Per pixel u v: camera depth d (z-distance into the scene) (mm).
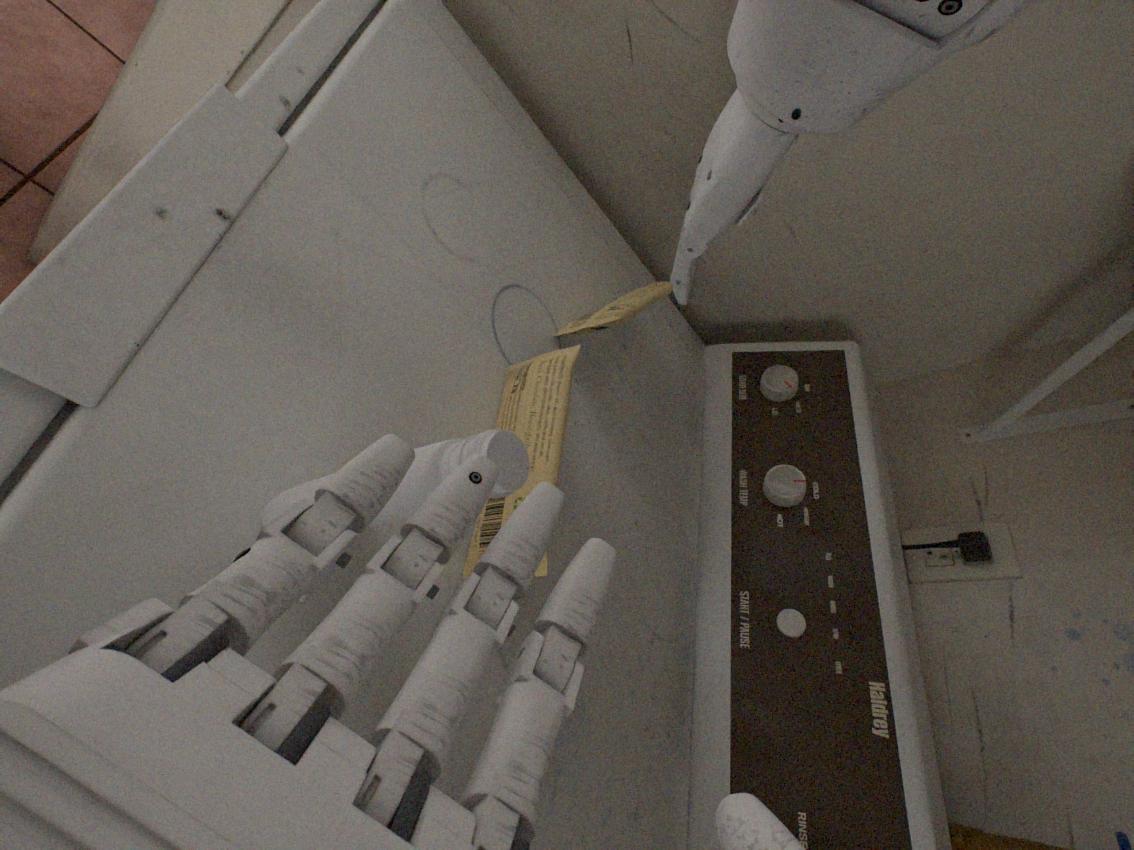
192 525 235
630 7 507
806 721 495
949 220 628
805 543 581
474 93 463
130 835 55
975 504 707
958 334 763
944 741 609
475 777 102
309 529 117
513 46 551
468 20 538
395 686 290
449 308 383
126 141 700
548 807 352
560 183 553
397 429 327
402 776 91
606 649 434
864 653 514
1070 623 596
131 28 1149
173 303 249
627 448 527
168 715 71
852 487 603
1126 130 524
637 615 478
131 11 1156
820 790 466
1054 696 575
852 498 596
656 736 460
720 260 725
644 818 424
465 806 99
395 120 383
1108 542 610
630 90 567
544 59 556
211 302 261
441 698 105
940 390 808
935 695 634
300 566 109
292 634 256
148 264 242
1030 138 544
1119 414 660
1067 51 482
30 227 947
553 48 546
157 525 225
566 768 371
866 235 660
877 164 589
